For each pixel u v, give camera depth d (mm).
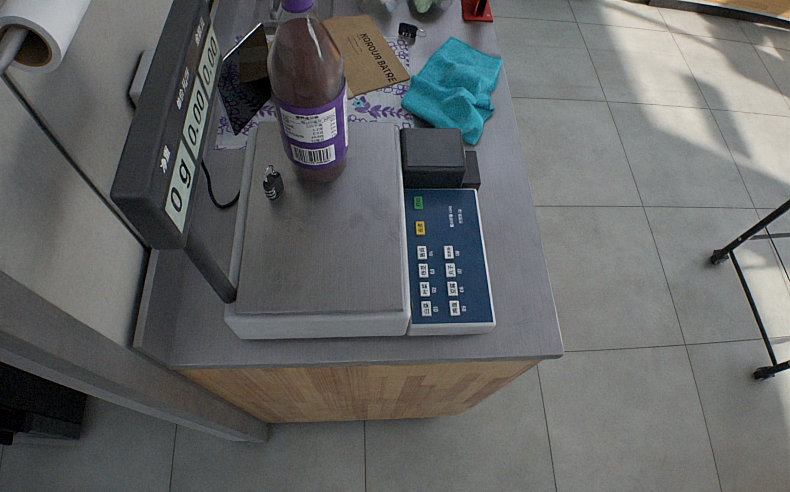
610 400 1512
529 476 1389
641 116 2128
